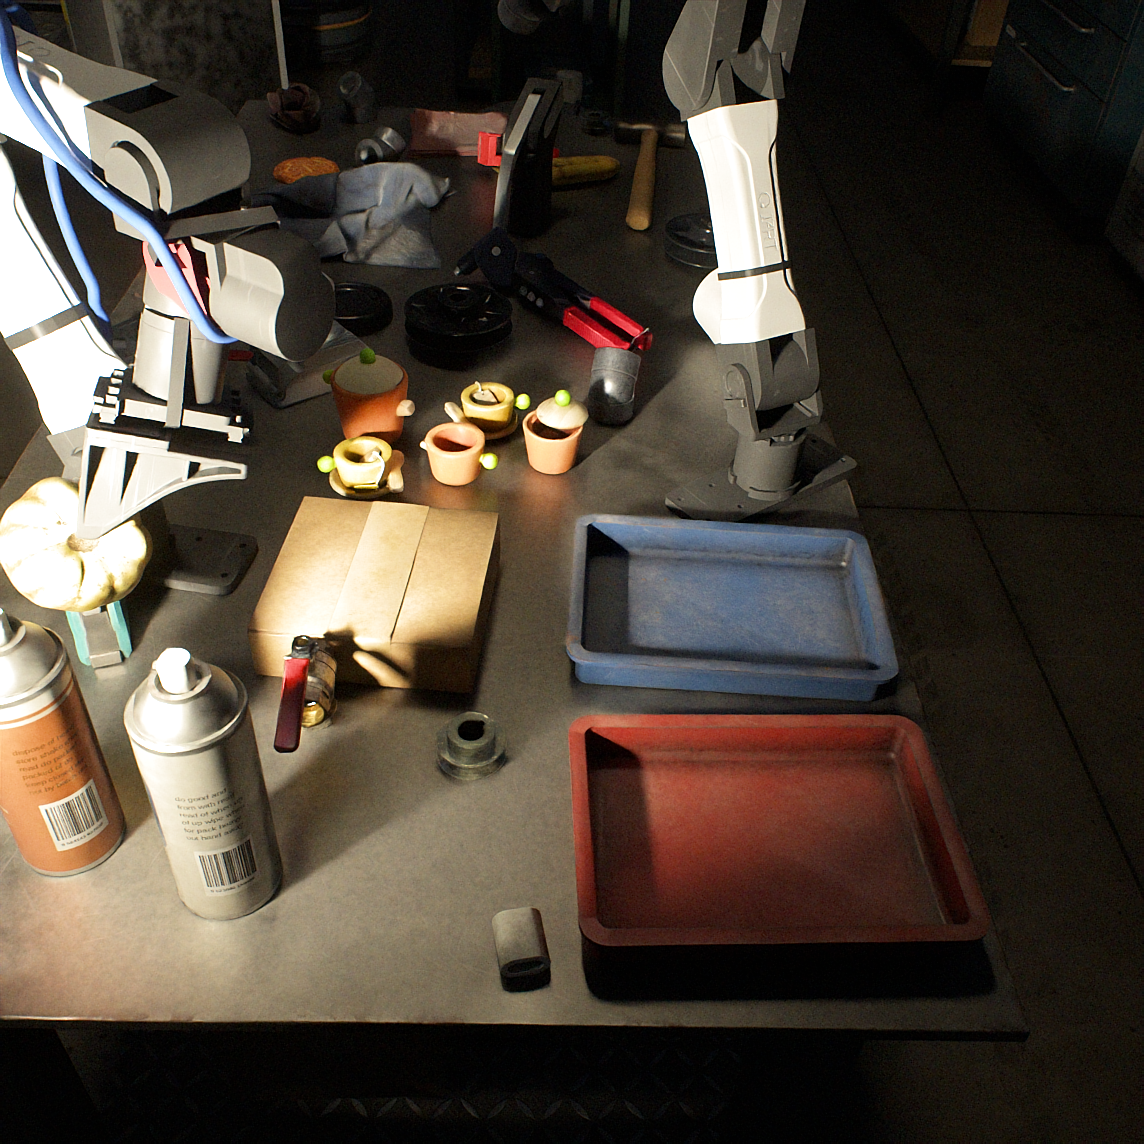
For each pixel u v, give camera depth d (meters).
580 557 0.941
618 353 1.136
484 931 0.711
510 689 0.871
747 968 0.701
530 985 0.685
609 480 1.087
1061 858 1.833
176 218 0.686
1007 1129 1.495
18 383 2.750
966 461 2.700
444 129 1.771
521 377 1.224
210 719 0.606
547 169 1.486
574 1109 1.187
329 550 0.909
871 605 0.914
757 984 0.693
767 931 0.681
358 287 1.317
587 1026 0.667
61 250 3.304
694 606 0.949
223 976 0.679
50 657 0.640
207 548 0.964
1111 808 1.917
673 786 0.802
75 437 0.849
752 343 0.982
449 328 1.227
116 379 0.744
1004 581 2.364
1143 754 2.014
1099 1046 1.590
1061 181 3.696
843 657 0.911
